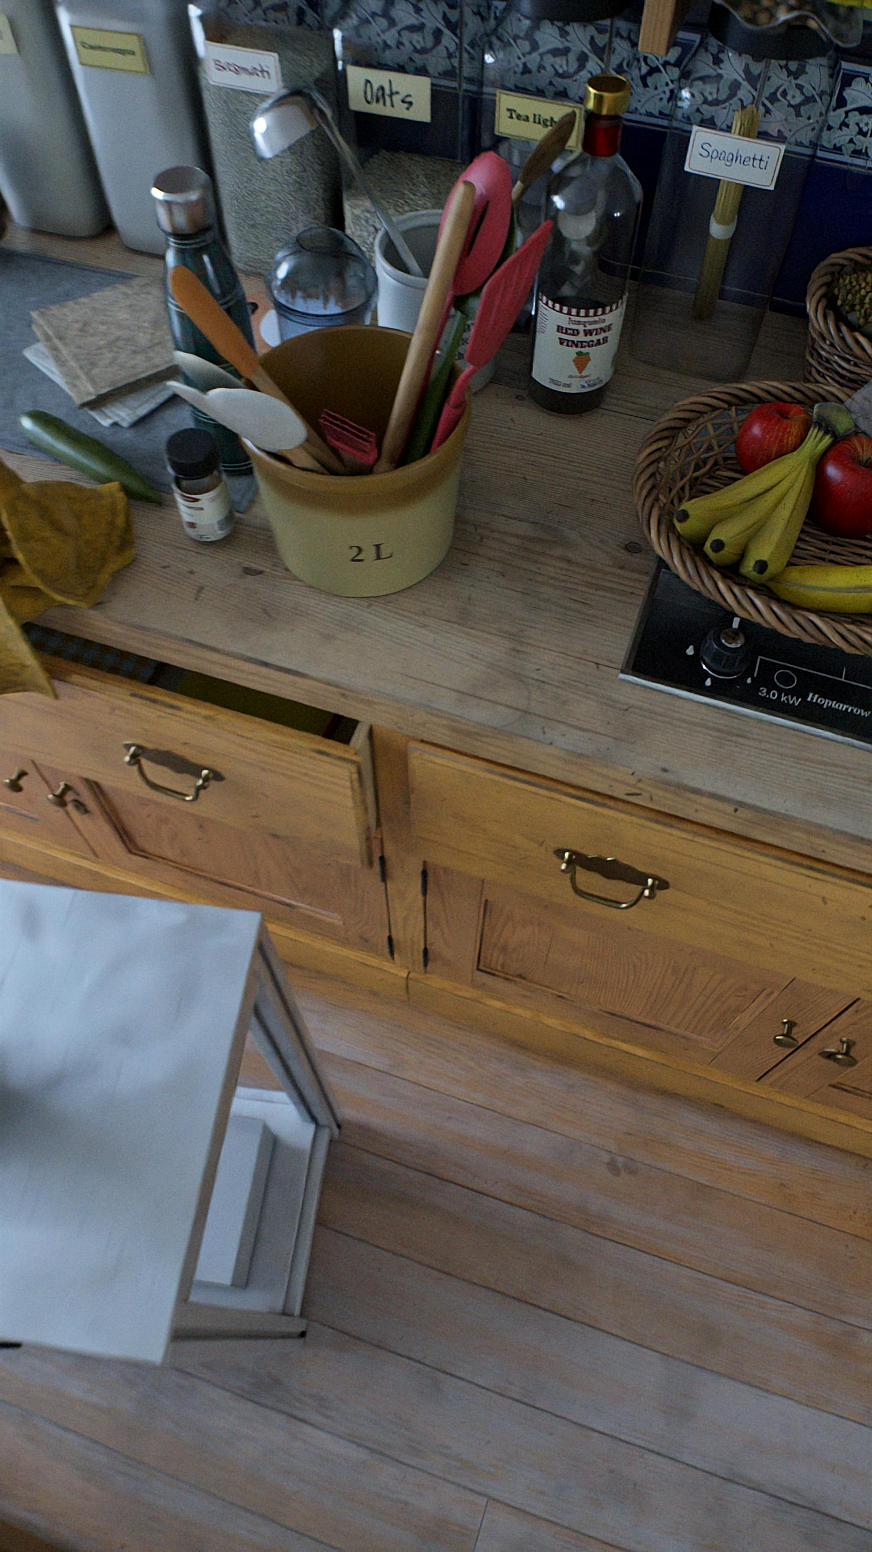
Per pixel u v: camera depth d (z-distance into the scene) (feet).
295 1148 4.354
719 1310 4.469
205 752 3.122
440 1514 4.071
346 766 2.885
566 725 2.619
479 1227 4.647
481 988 4.723
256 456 2.452
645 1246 4.607
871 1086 4.189
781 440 2.667
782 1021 3.814
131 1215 2.188
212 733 2.992
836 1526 4.043
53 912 2.551
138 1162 2.245
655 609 2.794
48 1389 4.286
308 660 2.720
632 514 3.005
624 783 2.606
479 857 3.336
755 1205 4.698
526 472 3.092
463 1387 4.312
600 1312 4.465
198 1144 2.267
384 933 4.526
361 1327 4.430
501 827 3.099
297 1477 4.134
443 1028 5.126
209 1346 2.478
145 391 3.228
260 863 4.402
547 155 2.555
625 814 2.799
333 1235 4.624
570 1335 4.418
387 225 2.998
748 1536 4.029
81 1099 2.315
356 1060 5.040
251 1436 4.209
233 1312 2.735
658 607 2.797
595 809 2.820
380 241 2.976
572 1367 4.353
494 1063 5.037
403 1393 4.298
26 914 2.548
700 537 2.536
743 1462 4.166
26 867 5.535
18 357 3.360
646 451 2.701
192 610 2.806
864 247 3.134
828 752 2.583
